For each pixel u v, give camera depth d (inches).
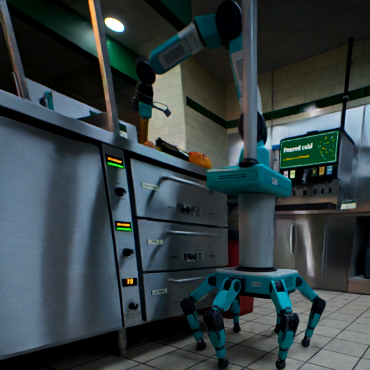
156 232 50.71
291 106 153.18
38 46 153.65
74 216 40.28
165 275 53.49
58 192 38.55
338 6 116.90
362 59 133.95
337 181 129.11
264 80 158.28
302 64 147.11
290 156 133.69
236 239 73.59
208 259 62.67
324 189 132.64
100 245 43.46
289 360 52.42
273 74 155.26
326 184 131.79
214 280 52.34
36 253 37.42
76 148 39.72
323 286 131.83
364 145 138.79
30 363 50.01
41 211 37.34
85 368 48.11
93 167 41.58
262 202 48.47
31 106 35.21
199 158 59.15
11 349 36.86
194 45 46.59
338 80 140.08
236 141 173.52
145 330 67.60
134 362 50.40
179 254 55.63
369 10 118.82
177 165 52.32
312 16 121.38
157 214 50.45
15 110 34.18
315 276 130.17
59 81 183.62
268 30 128.91
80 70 169.46
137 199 47.08
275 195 50.81
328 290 132.47
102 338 61.94
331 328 73.01
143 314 51.59
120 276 46.42
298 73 148.76
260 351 56.30
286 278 50.38
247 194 48.28
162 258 52.44
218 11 44.48
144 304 50.91
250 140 42.43
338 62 138.93
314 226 126.04
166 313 54.91
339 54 138.23
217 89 165.58
